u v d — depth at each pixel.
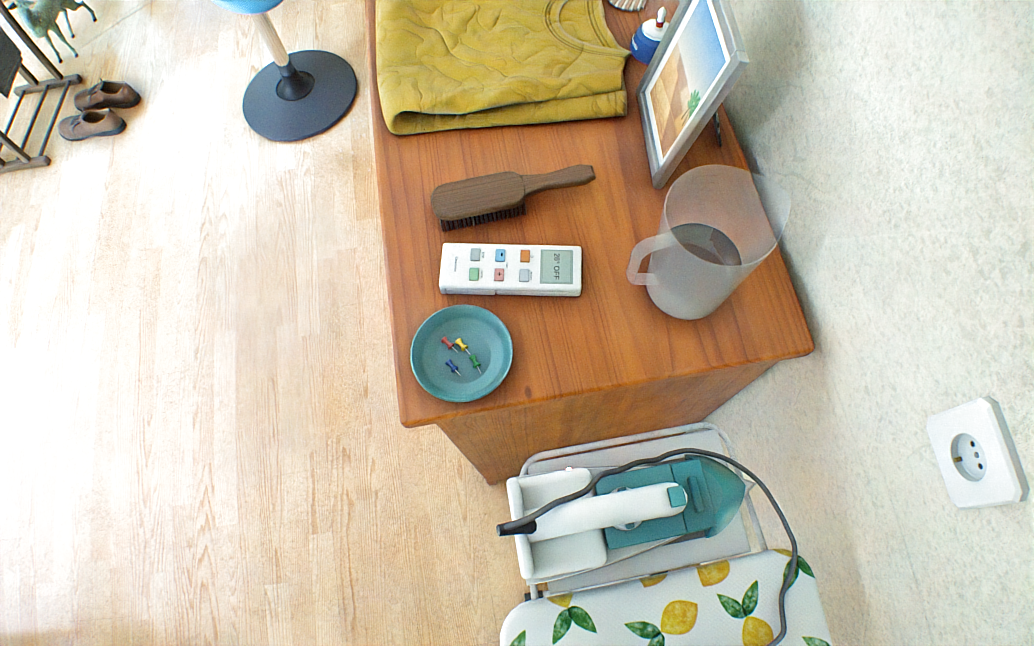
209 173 1.824
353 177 1.810
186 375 1.578
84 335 1.622
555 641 0.582
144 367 1.587
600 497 0.513
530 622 0.589
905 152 0.460
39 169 1.851
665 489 0.515
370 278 1.683
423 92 0.713
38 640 1.311
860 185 0.531
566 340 0.636
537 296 0.655
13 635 1.310
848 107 0.524
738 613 0.590
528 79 0.714
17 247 1.737
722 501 0.575
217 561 1.402
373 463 1.493
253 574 1.392
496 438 0.869
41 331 1.628
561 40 0.777
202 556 1.406
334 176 1.812
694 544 0.632
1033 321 0.360
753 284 0.659
